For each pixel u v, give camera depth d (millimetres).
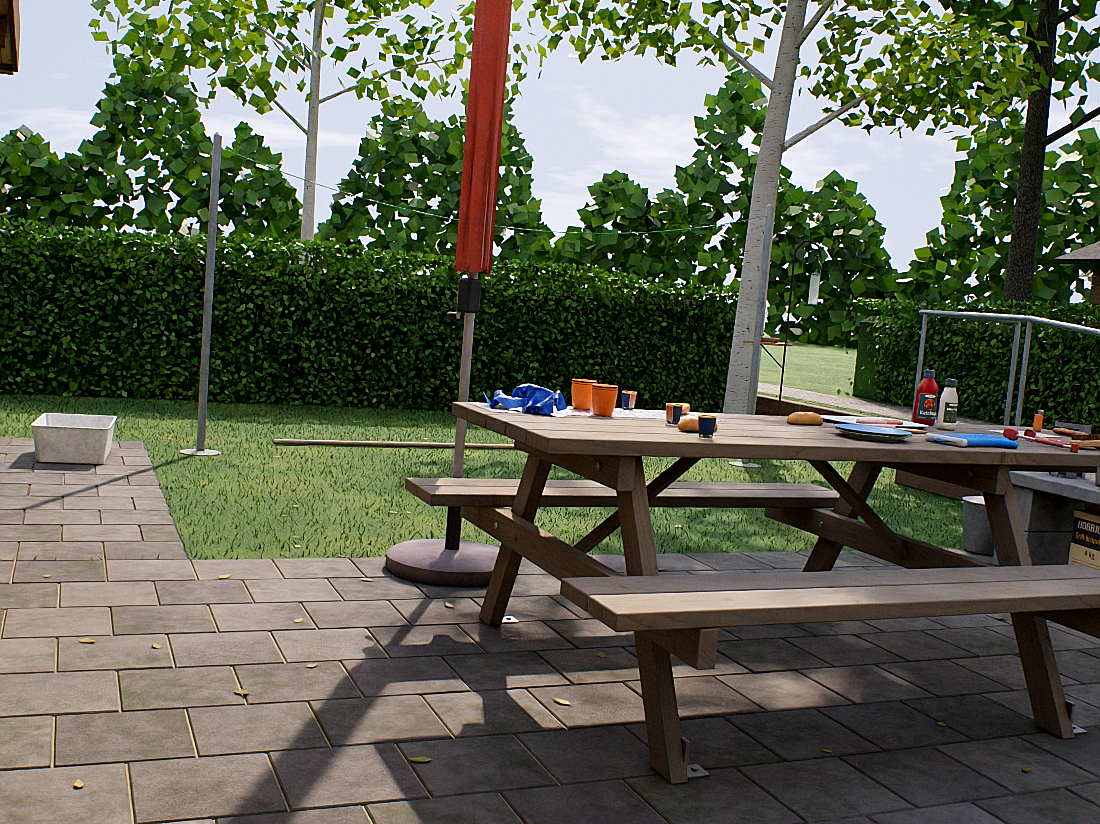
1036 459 3241
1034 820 2490
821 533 3961
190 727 2644
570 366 10686
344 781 2413
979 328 10763
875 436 3144
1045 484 4987
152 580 3849
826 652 3662
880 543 3672
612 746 2737
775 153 9713
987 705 3256
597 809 2383
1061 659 3793
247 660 3129
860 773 2687
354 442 7462
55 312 8888
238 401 9531
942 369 11167
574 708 2975
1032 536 5116
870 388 12169
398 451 7392
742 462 8153
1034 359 9997
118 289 9050
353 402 9918
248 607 3631
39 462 5894
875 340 11948
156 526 4666
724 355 11225
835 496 4074
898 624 4087
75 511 4805
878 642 3827
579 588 2457
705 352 11239
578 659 3387
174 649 3165
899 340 11768
